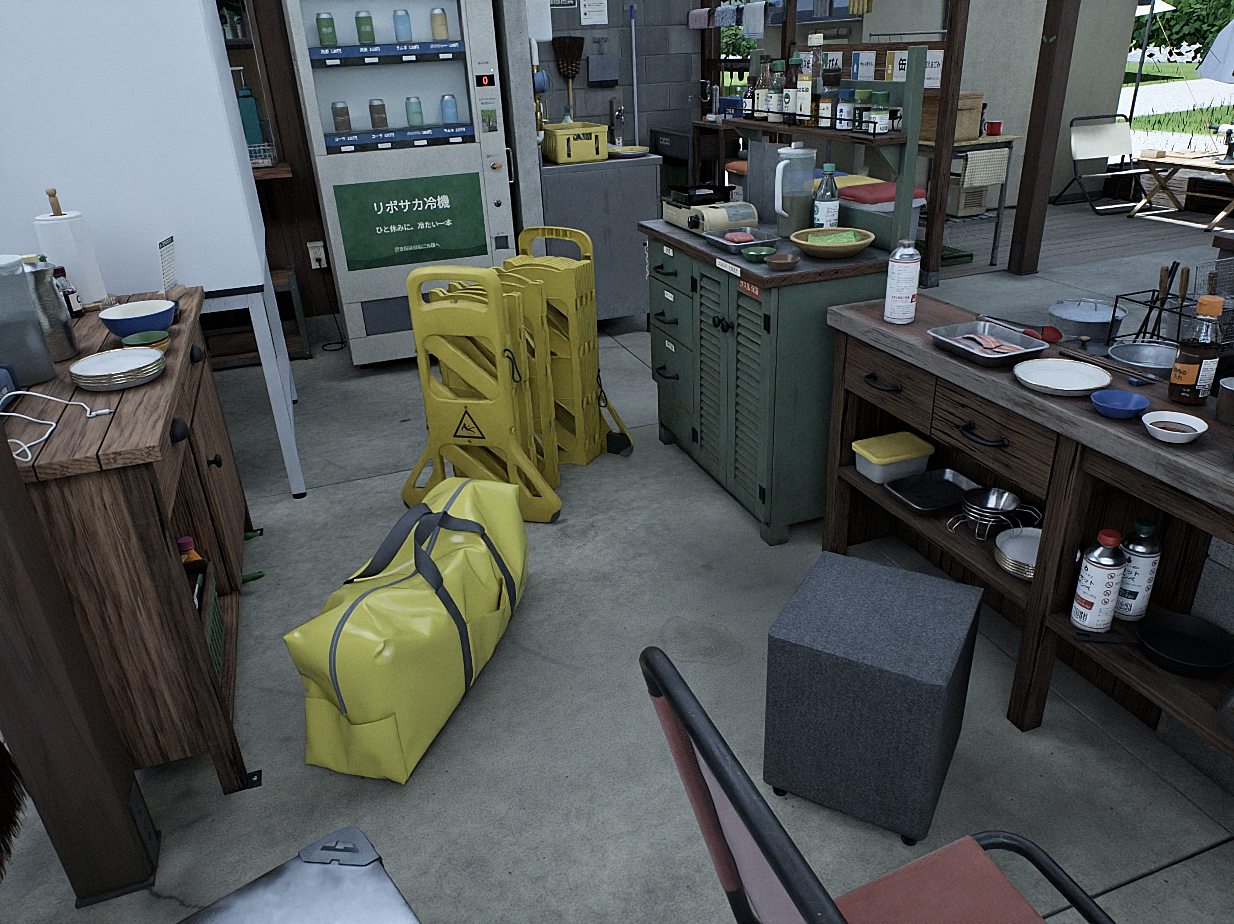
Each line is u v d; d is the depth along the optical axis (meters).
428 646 1.793
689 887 1.542
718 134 6.050
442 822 1.698
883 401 2.081
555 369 2.965
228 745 1.742
